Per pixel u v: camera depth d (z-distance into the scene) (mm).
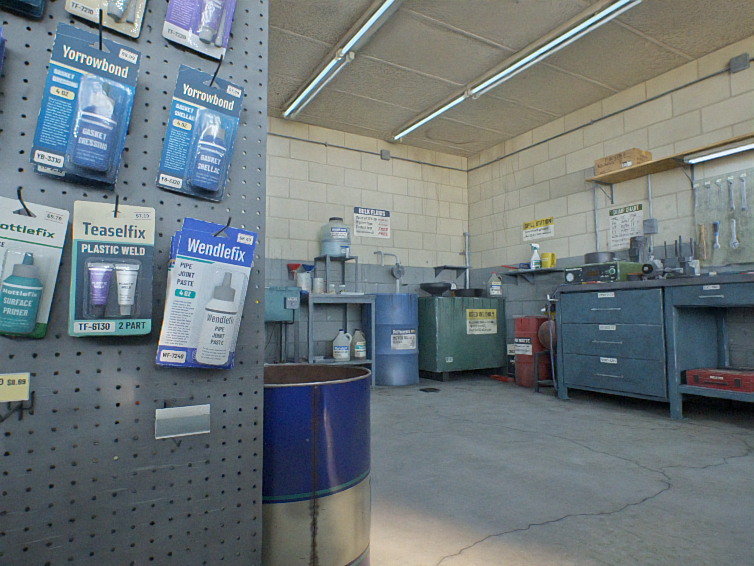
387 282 5248
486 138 5310
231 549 759
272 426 892
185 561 724
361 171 5174
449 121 4843
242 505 772
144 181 730
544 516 1595
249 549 773
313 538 897
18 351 638
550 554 1343
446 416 3161
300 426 903
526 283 5066
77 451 664
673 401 3048
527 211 5085
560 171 4734
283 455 891
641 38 3396
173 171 733
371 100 4360
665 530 1488
